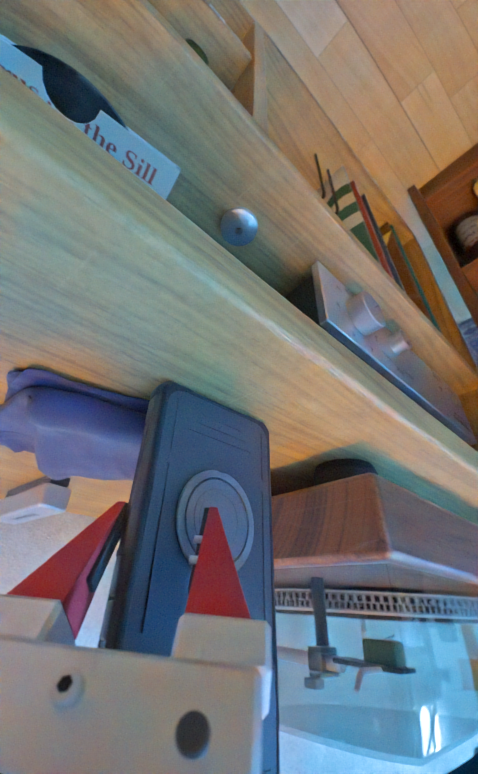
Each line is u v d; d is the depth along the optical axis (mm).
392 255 696
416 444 209
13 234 104
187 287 117
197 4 355
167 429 147
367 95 637
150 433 144
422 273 707
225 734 55
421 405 402
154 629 110
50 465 220
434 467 238
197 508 137
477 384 524
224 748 53
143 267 111
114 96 254
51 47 232
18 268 115
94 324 135
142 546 118
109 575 443
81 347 148
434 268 933
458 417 465
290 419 192
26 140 85
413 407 205
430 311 608
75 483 319
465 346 577
